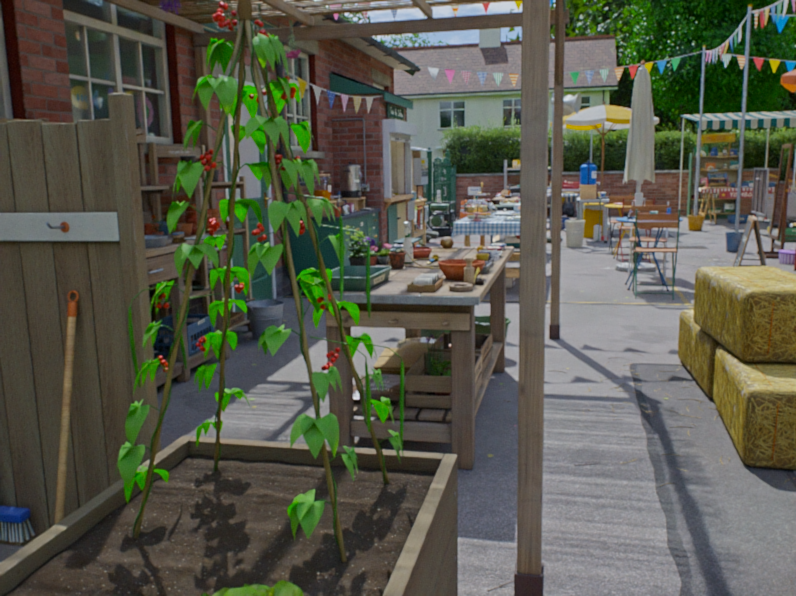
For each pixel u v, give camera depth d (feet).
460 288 9.881
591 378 14.748
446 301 9.715
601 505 9.246
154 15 16.839
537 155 6.375
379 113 29.720
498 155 64.510
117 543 5.248
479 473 10.287
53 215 6.873
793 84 24.427
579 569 7.793
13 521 7.381
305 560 4.956
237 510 5.715
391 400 11.473
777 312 11.093
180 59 18.506
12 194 7.004
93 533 5.397
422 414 10.807
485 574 7.735
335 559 4.977
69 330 6.950
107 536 5.345
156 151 17.004
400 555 4.740
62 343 7.176
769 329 11.153
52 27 13.946
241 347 17.956
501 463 10.618
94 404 7.201
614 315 20.846
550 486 9.823
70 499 7.465
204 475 6.395
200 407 13.430
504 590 7.436
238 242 21.991
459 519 8.955
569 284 26.425
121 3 15.604
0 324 7.292
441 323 10.050
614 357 16.261
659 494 9.515
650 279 27.185
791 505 9.139
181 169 4.938
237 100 5.314
